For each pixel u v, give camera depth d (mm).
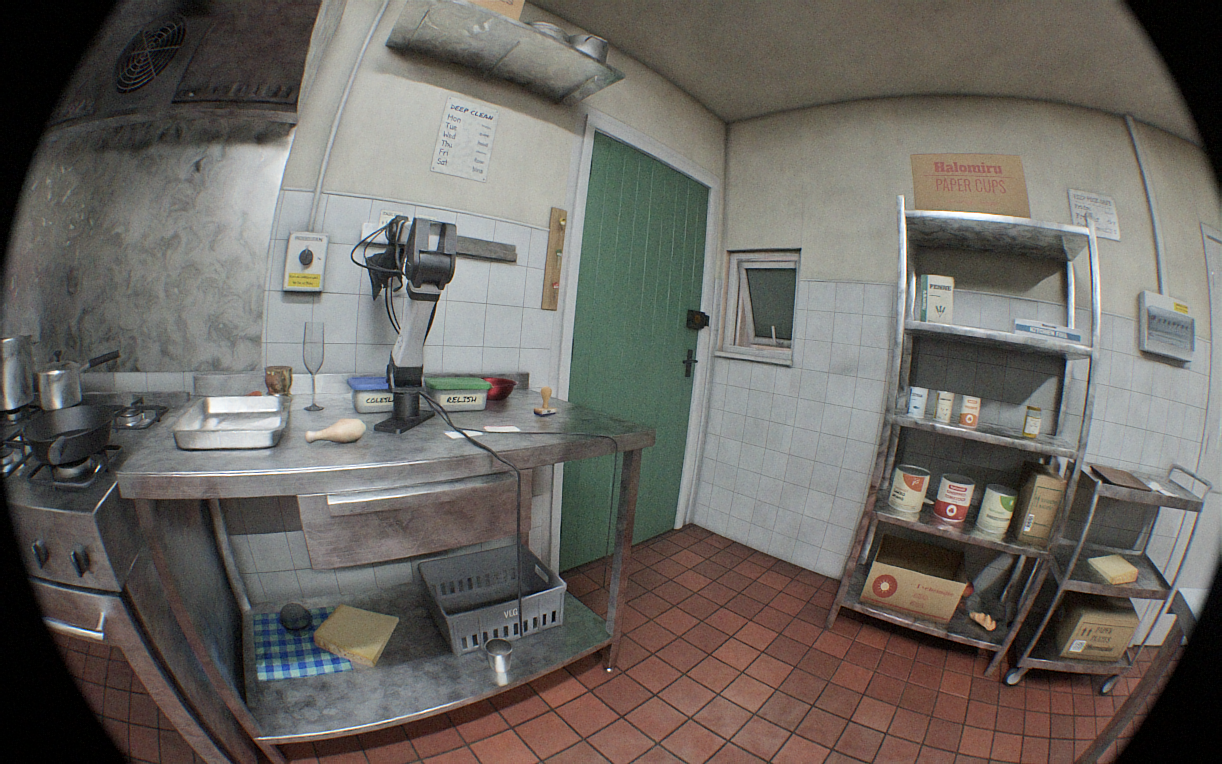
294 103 705
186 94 412
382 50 875
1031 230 820
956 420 1233
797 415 1956
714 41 1387
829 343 1827
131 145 326
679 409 2197
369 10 777
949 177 1040
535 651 996
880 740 687
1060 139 763
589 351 1717
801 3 990
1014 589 1007
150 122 356
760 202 2076
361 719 565
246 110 588
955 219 1026
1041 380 1034
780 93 1718
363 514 567
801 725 845
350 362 1050
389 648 854
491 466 732
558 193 1483
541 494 1624
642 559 1967
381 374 1113
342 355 1029
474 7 778
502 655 869
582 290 1643
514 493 781
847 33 1079
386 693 683
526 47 1012
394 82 947
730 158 2196
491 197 1297
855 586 1415
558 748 784
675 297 2049
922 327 1159
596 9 1233
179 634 281
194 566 482
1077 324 877
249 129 652
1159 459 449
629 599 1607
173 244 563
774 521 2029
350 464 546
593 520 1866
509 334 1433
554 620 1155
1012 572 1026
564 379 1624
